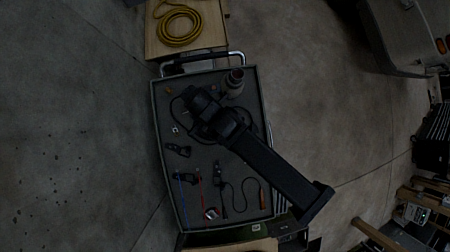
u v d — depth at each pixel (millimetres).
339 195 1677
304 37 1554
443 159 992
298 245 1294
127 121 495
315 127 1603
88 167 273
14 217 55
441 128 1188
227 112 332
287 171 281
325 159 1631
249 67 657
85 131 282
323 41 1574
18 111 101
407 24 608
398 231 1453
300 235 1359
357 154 1672
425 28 437
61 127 207
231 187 683
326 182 1648
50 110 179
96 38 315
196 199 673
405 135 1775
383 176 1750
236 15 1488
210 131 331
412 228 1276
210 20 701
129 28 515
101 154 331
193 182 612
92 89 316
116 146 407
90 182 268
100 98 351
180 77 643
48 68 165
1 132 64
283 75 1552
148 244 429
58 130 198
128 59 522
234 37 1499
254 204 694
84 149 270
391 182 1784
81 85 273
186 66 1085
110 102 400
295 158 1600
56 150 187
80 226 194
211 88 570
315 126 1603
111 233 280
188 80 649
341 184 1671
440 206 738
